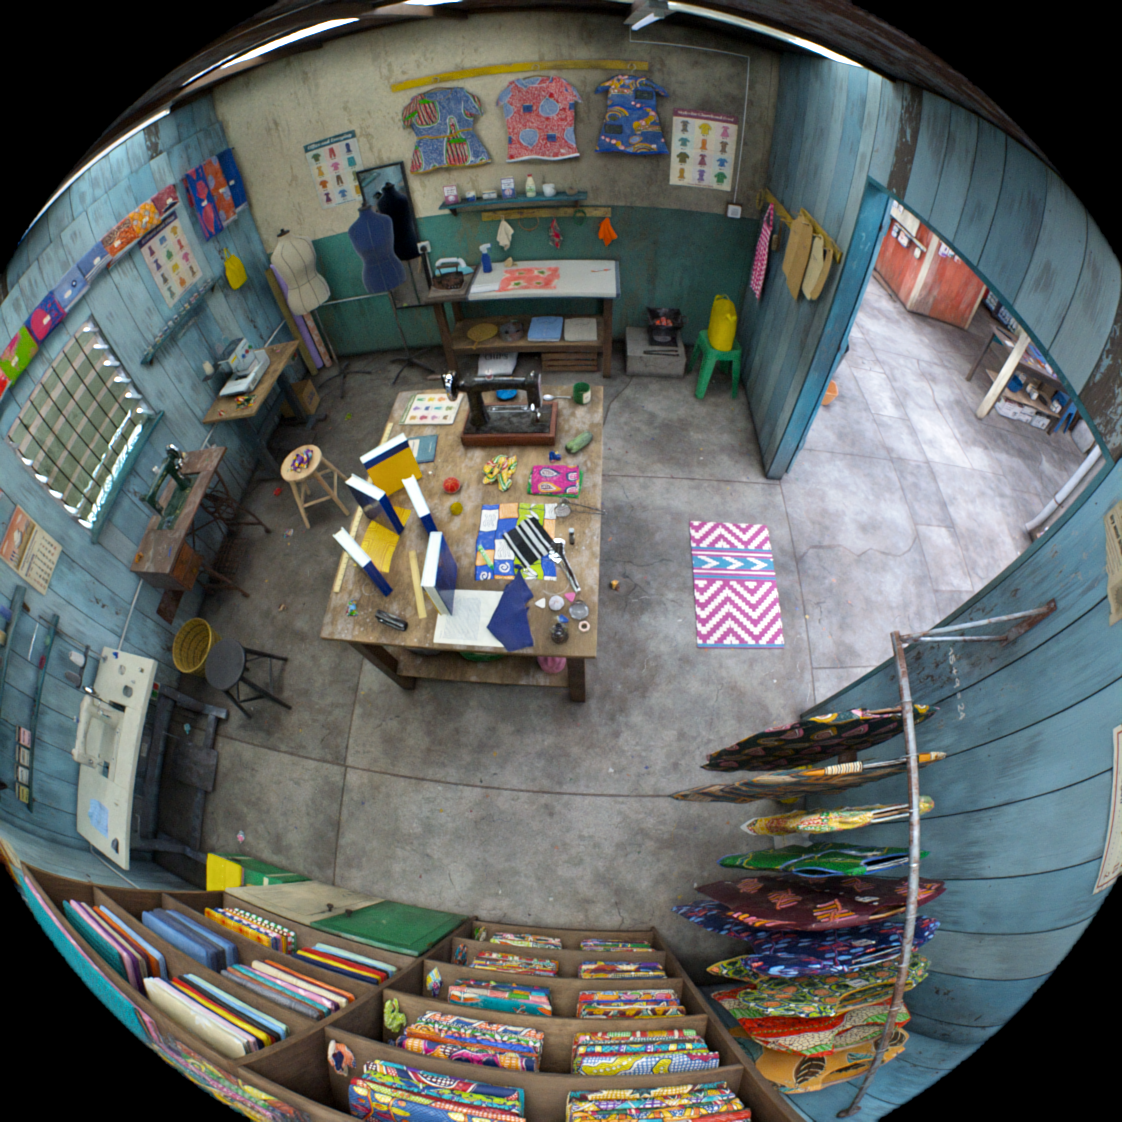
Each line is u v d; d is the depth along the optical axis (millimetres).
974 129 487
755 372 3193
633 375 3592
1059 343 597
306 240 2628
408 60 1663
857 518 2907
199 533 2753
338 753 2337
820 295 1985
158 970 519
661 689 2458
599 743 2341
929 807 848
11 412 1008
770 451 2968
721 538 2864
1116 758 401
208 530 2849
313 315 3543
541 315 3548
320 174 2375
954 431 3320
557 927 1897
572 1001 1102
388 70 1710
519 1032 791
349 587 1838
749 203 2561
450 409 2267
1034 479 3066
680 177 2471
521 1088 515
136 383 1965
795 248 2111
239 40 284
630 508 2997
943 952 764
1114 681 482
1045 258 525
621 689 2470
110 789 1463
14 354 858
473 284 3015
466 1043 679
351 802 2209
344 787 2248
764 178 2359
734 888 1284
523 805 2204
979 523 2852
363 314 3584
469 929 1758
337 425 3523
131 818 1449
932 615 2539
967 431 3327
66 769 1392
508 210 2784
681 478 3100
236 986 581
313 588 2827
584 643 1694
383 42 1478
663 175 2479
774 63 1520
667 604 2685
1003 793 799
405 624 1740
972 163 618
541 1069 745
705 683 2459
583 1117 408
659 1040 739
